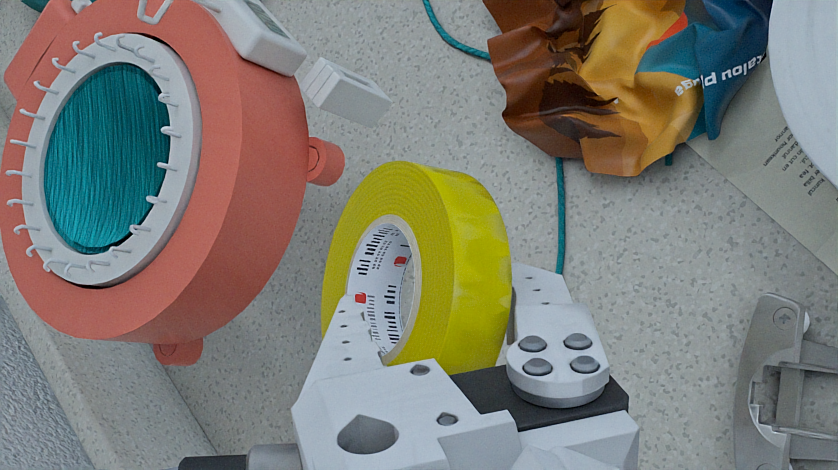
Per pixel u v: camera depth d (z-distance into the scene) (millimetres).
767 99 452
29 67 511
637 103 485
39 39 510
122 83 476
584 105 492
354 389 204
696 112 454
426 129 553
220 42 435
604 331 479
